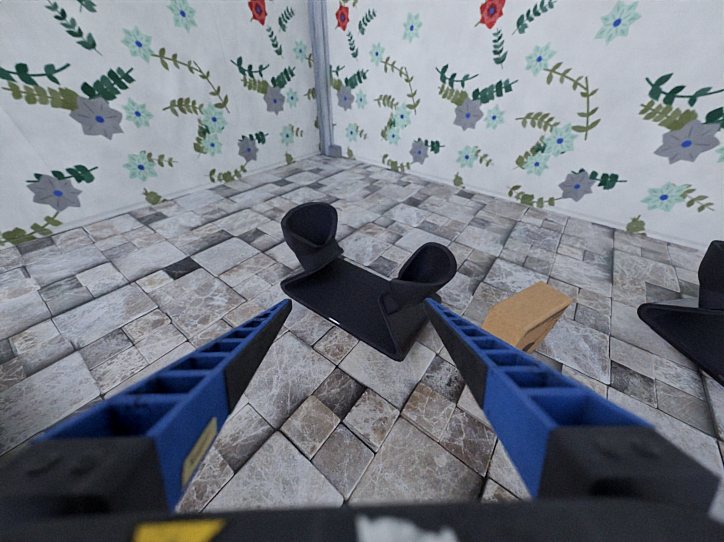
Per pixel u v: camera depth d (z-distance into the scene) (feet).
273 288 1.089
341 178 2.066
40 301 1.002
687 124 1.224
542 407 0.258
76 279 1.099
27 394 0.739
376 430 0.689
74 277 1.108
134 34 1.304
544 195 1.693
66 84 1.202
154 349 0.856
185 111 1.580
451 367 0.834
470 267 1.234
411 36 1.696
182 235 1.377
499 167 1.766
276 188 1.880
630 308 1.057
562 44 1.328
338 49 2.025
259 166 2.093
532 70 1.439
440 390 0.776
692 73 1.150
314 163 2.325
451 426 0.702
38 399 0.730
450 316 0.498
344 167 2.266
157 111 1.480
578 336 0.943
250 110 1.871
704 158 1.244
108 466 0.176
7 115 1.117
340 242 1.367
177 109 1.546
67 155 1.286
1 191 1.179
